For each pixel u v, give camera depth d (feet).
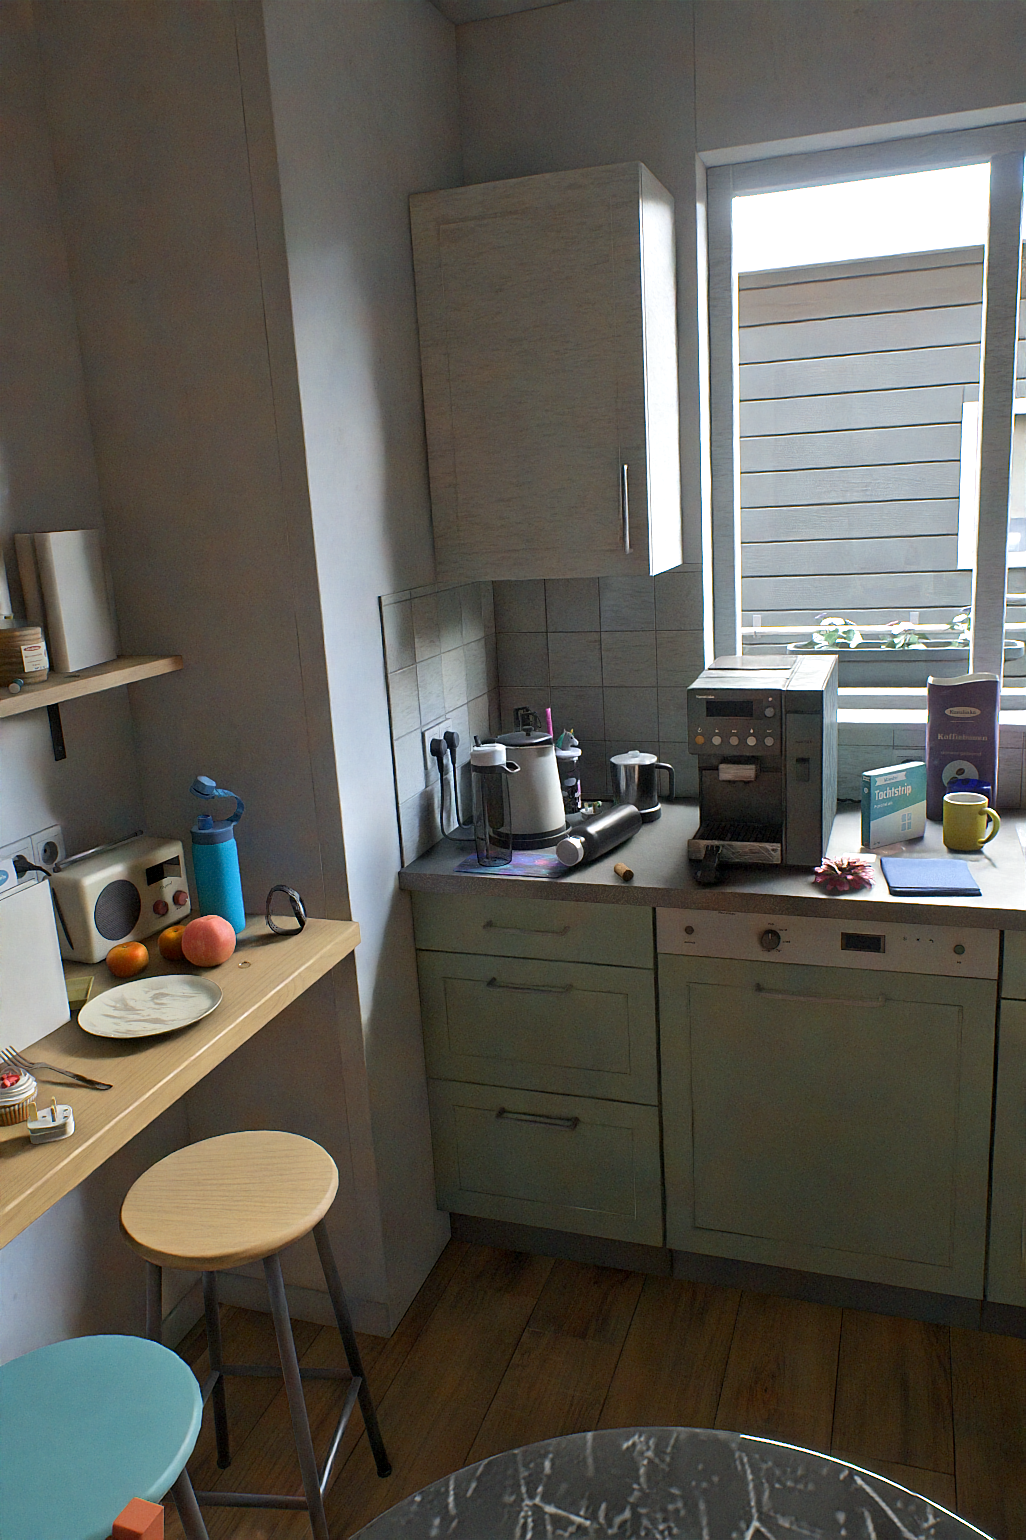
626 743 8.706
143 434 6.384
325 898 6.743
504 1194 7.801
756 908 6.580
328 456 6.322
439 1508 3.327
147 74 5.866
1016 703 8.127
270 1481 6.343
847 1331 7.205
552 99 7.786
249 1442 6.616
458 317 7.268
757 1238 7.241
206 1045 5.018
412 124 7.259
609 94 7.662
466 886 7.164
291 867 6.768
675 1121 7.236
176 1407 4.149
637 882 6.852
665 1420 6.601
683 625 8.346
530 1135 7.616
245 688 6.570
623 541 7.147
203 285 6.049
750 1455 3.446
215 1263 4.977
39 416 6.102
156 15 5.775
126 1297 6.965
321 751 6.508
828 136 7.375
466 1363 7.122
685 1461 3.438
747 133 7.449
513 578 7.571
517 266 7.071
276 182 5.783
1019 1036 6.398
